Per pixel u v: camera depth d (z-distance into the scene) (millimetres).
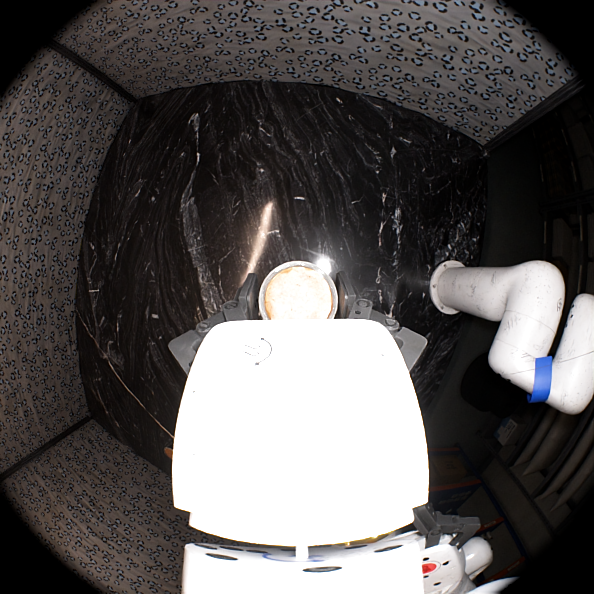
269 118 449
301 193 464
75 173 405
